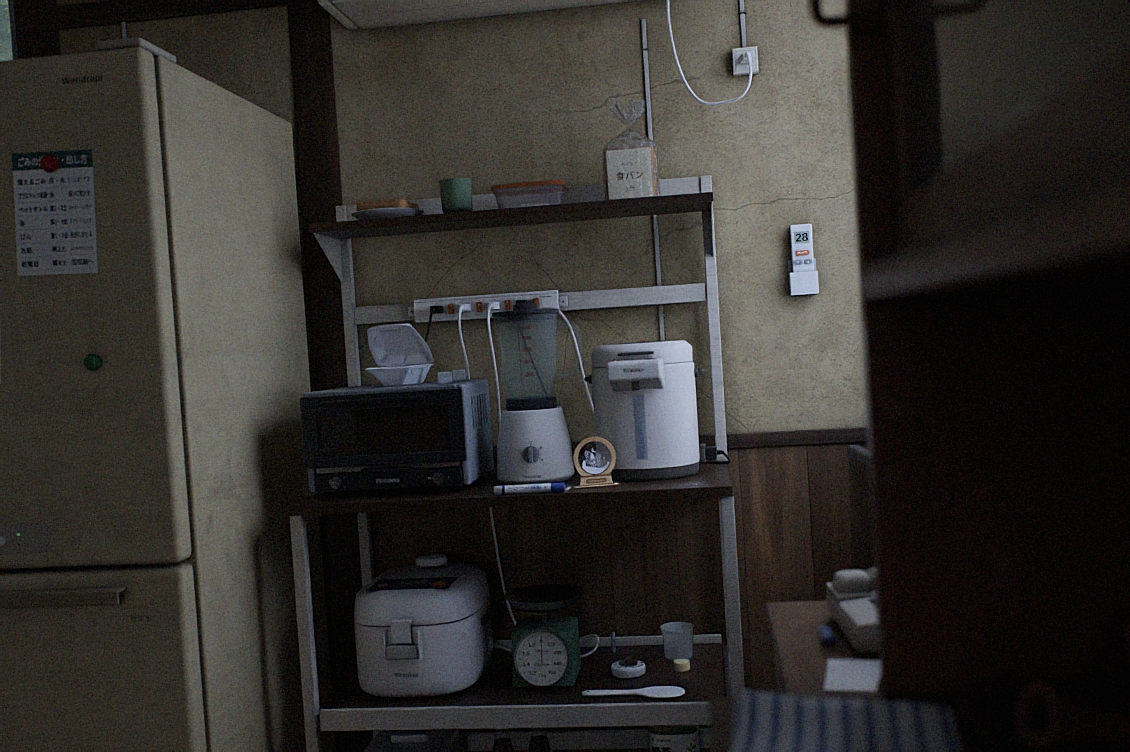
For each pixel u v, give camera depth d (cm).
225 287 215.2
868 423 83.1
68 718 194.7
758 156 248.3
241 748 210.3
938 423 81.4
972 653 81.8
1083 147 41.2
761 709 77.8
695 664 231.8
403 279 260.3
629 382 213.5
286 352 244.8
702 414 252.5
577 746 254.4
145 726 192.8
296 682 239.4
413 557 263.0
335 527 264.6
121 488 191.4
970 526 81.4
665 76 250.2
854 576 134.1
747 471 251.8
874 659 120.0
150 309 189.3
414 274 259.9
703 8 248.5
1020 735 73.6
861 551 189.0
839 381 248.2
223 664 204.8
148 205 188.6
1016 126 49.5
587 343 255.2
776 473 250.9
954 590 81.7
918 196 71.9
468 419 220.7
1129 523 79.9
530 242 255.9
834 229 246.9
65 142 190.0
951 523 81.6
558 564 258.4
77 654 193.9
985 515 81.2
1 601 191.4
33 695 195.4
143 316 189.5
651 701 210.0
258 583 222.6
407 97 258.2
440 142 257.7
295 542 216.9
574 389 256.1
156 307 189.2
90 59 188.7
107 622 192.9
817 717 76.7
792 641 128.8
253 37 262.4
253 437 224.3
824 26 78.7
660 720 207.7
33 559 194.2
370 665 220.4
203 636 198.0
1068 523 80.5
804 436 249.0
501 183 256.2
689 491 205.1
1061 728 57.8
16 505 194.2
